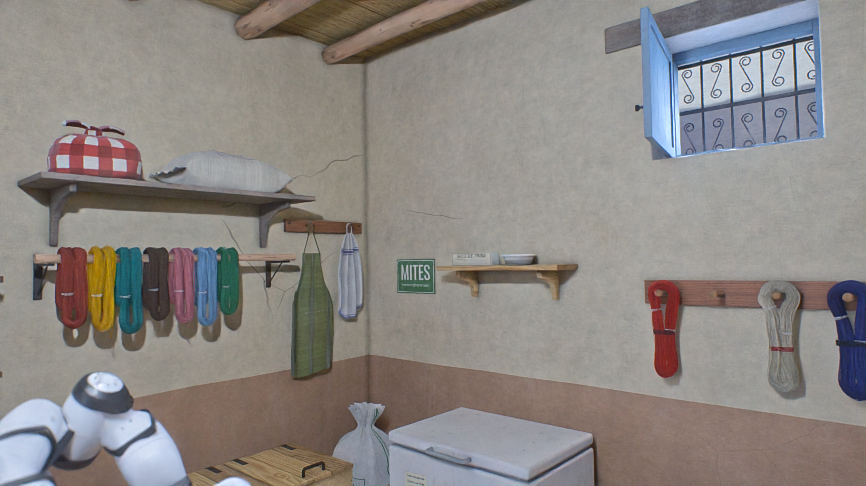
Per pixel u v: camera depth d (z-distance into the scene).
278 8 2.668
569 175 2.627
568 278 2.622
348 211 3.457
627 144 2.445
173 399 2.615
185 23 2.727
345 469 2.590
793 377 1.944
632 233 2.423
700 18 2.244
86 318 2.183
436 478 2.337
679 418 2.284
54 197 2.225
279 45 3.126
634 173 2.422
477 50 2.999
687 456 2.261
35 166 2.241
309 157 3.250
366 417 3.062
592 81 2.557
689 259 2.266
